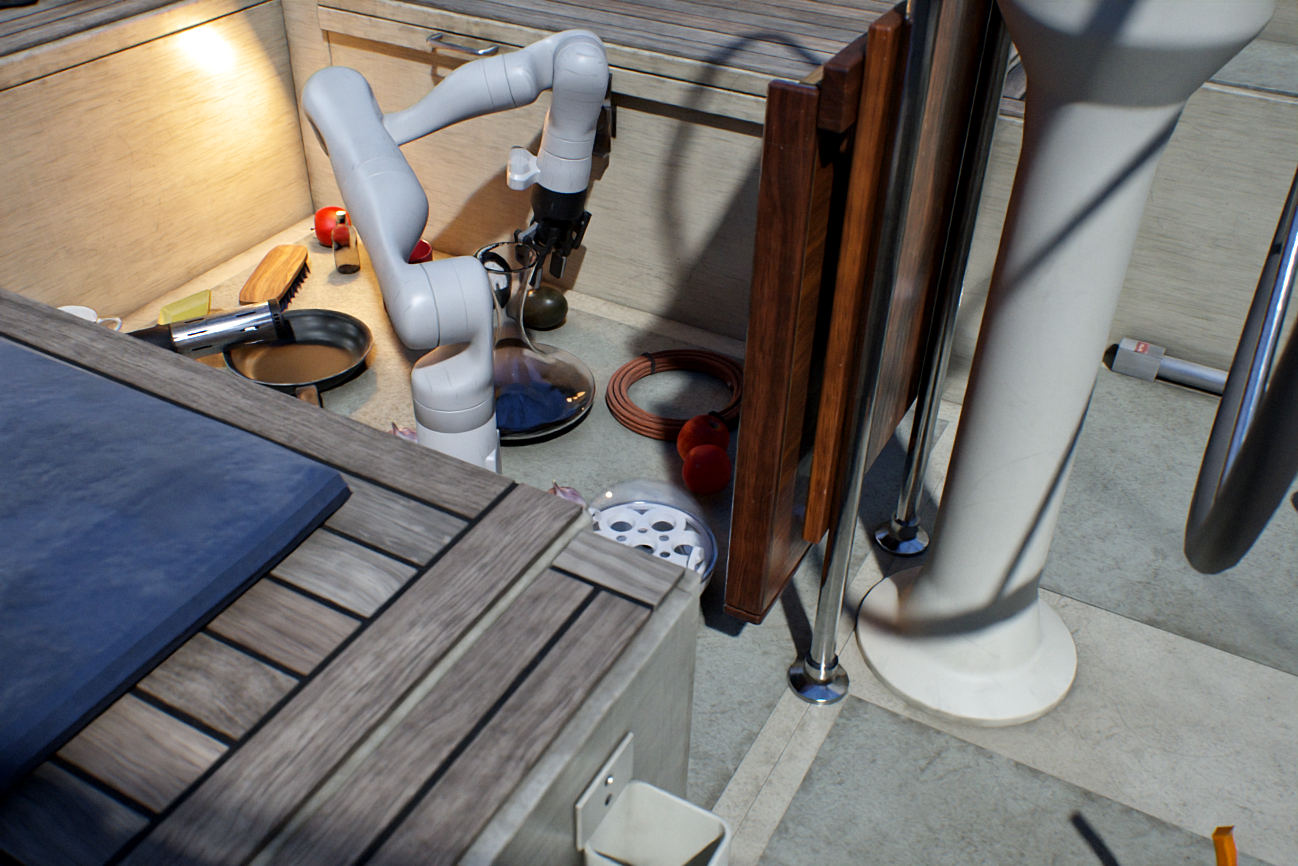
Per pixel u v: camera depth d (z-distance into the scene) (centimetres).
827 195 93.5
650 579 73.8
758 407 101.5
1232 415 104.8
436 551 75.5
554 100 152.2
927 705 119.1
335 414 87.5
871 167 88.0
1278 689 123.3
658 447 155.3
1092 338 99.6
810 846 106.6
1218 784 113.3
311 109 148.5
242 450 77.0
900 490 136.9
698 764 113.7
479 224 191.9
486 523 77.8
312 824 58.7
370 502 79.3
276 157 197.8
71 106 161.2
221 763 61.8
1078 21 81.3
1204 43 80.5
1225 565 71.3
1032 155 93.5
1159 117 87.7
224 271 191.9
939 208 111.5
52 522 69.3
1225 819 110.1
